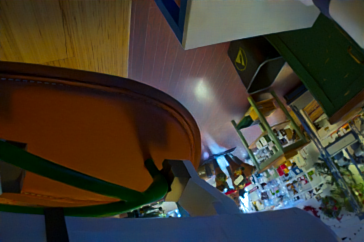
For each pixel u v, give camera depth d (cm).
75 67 20.7
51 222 5.5
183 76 184.7
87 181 7.8
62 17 15.9
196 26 41.6
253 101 265.5
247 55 152.0
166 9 48.1
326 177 415.9
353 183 361.2
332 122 115.3
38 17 15.0
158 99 13.5
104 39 19.5
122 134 12.7
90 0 15.8
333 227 385.7
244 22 45.5
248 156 590.4
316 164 417.1
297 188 496.0
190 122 14.7
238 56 163.6
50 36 16.8
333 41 104.4
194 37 43.9
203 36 44.7
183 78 187.0
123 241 6.1
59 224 5.6
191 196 11.5
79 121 11.6
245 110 303.0
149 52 147.1
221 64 191.2
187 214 419.2
